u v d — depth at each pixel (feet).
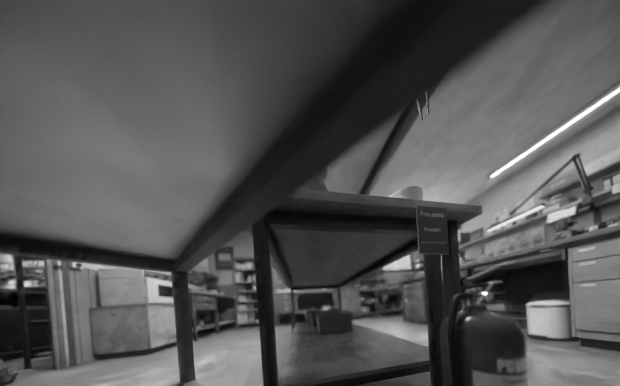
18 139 0.447
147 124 0.432
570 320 3.786
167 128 0.444
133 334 5.117
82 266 4.732
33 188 0.611
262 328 1.356
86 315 4.823
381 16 0.292
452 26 0.253
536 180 8.103
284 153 0.483
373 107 0.351
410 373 1.698
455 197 10.758
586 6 3.790
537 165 8.044
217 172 0.594
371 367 1.647
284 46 0.318
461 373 1.070
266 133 0.473
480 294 1.073
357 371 1.573
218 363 3.878
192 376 1.629
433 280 1.455
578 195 6.941
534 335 4.080
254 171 0.589
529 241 8.439
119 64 0.327
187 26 0.289
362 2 0.277
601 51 4.530
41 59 0.314
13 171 0.538
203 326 8.278
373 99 0.337
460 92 5.233
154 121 0.426
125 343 5.071
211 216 0.863
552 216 3.691
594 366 2.507
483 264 4.990
